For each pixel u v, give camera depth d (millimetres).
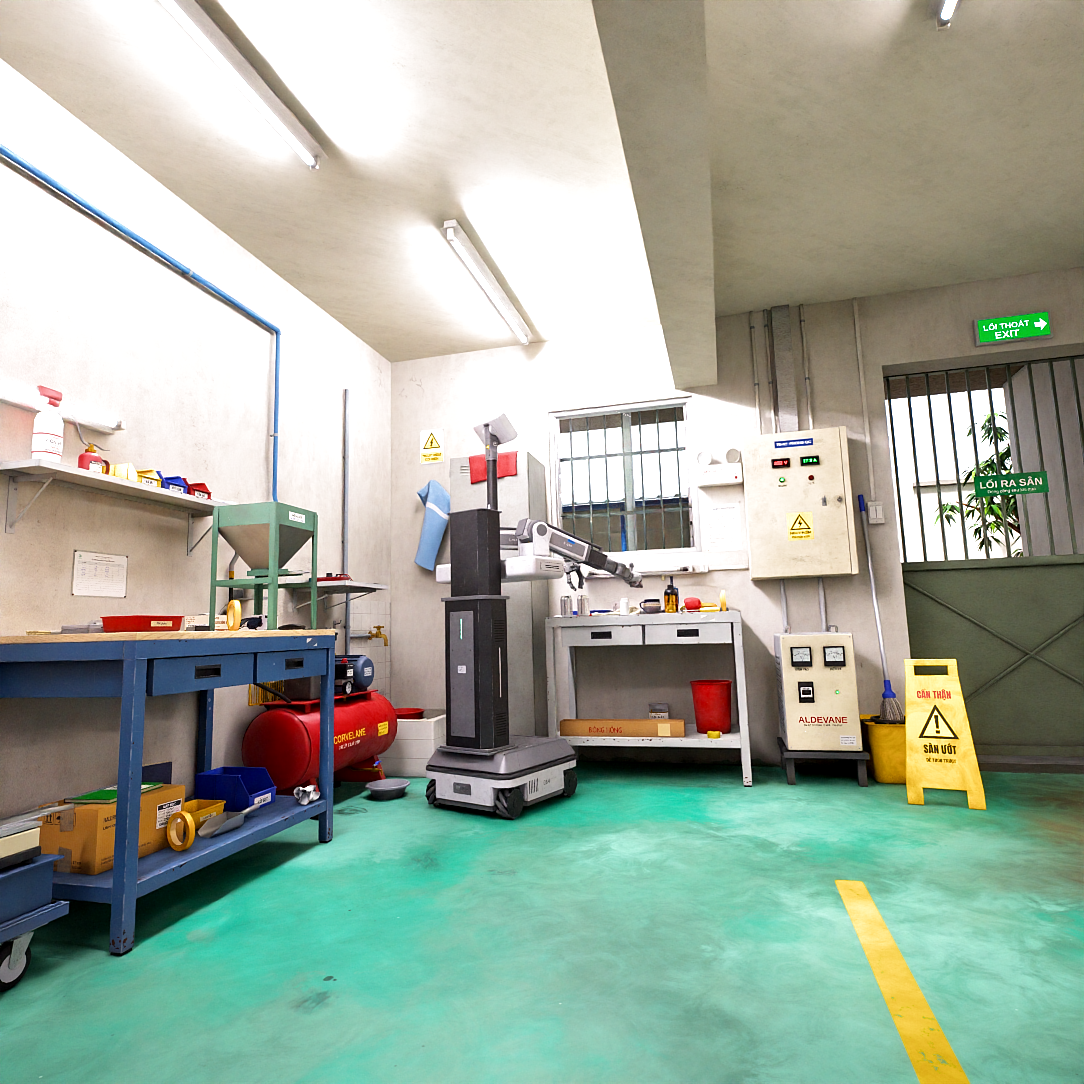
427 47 2181
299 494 3589
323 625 3729
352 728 3207
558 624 3621
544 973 1563
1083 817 2644
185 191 2848
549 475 4314
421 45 2173
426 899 2015
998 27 2166
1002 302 3751
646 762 3951
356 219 3074
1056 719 3667
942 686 2994
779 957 1606
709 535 4009
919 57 2273
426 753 3719
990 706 3753
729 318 4135
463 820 2847
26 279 2215
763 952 1633
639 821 2759
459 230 3116
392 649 4452
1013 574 3800
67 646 1861
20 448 2161
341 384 4065
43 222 2284
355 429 4192
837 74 2334
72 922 1922
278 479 3425
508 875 2193
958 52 2258
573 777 3210
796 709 3324
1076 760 3697
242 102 2383
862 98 2445
